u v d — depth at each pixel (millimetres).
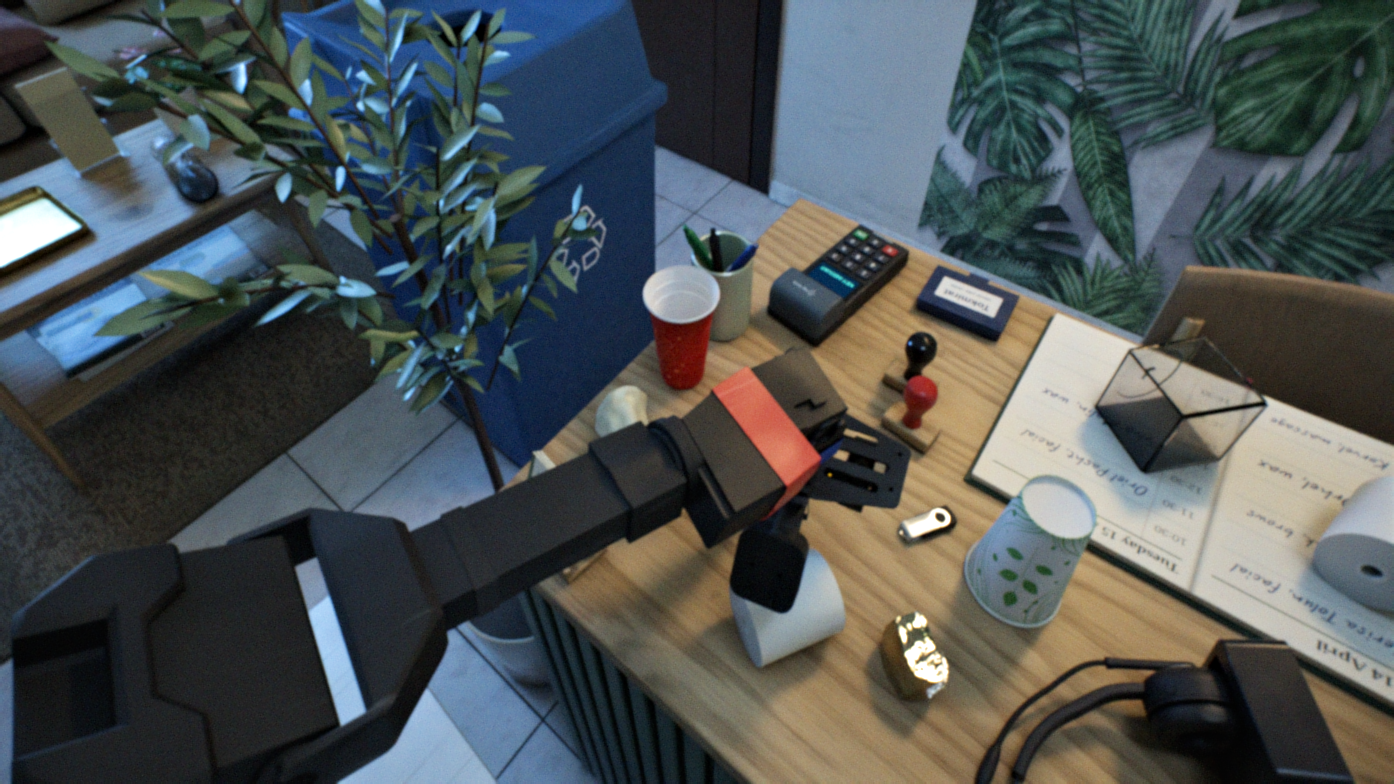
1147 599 605
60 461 1603
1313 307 784
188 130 516
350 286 593
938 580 621
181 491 1642
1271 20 1305
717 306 778
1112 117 1539
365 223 658
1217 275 800
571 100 1165
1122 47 1461
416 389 1818
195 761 227
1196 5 1356
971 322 800
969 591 614
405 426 1742
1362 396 805
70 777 213
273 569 292
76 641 250
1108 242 1684
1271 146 1399
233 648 261
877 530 654
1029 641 585
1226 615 588
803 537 481
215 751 235
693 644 593
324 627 671
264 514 1598
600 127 1219
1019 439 699
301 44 672
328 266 1911
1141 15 1414
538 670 1251
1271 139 1393
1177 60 1417
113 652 244
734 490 355
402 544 304
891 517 662
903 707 556
